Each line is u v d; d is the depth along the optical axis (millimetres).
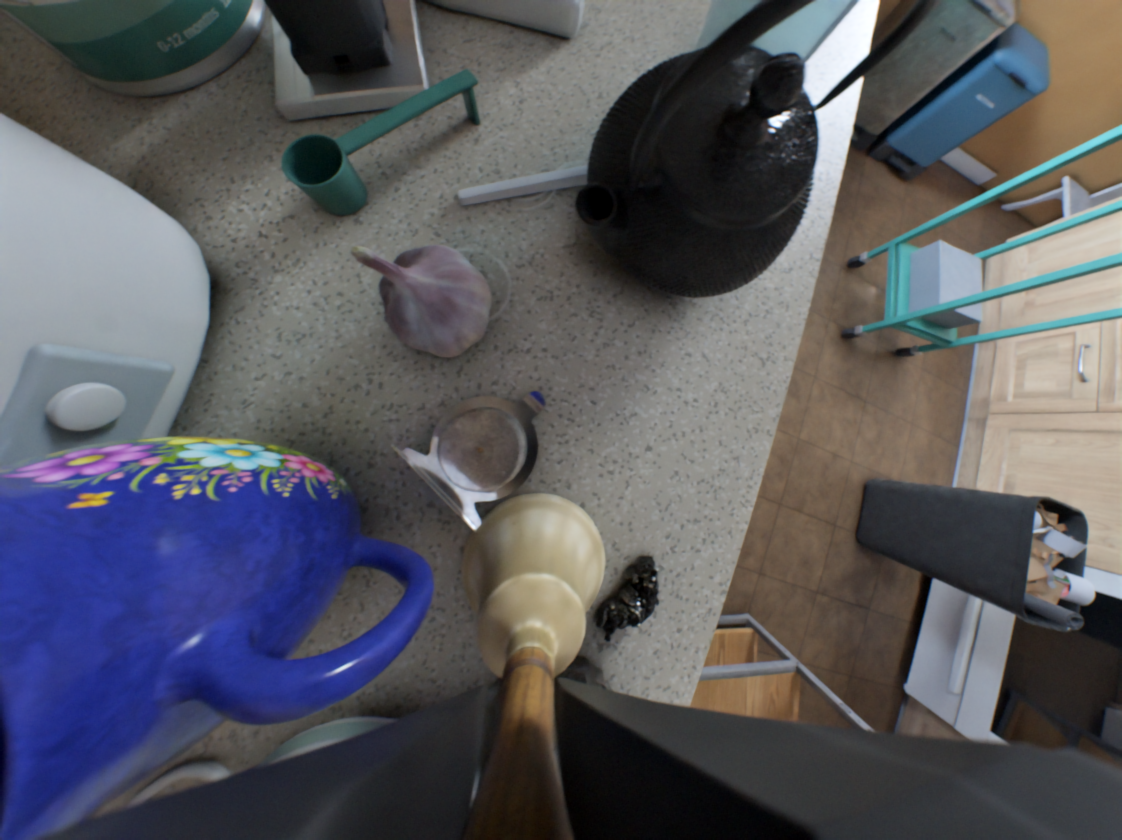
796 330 197
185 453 78
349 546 116
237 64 160
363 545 121
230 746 129
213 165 153
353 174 148
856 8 243
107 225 96
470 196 167
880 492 1167
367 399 155
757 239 132
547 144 184
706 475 178
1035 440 1077
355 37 143
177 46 137
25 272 76
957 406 1363
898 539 1052
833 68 229
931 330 1101
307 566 90
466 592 147
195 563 64
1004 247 1011
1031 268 1259
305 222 158
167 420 128
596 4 201
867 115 1278
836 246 1340
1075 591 727
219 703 53
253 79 160
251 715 53
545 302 174
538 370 170
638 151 96
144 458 70
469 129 177
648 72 127
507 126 181
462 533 156
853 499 1227
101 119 145
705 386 184
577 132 188
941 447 1325
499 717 71
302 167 145
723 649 1021
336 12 130
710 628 170
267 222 155
